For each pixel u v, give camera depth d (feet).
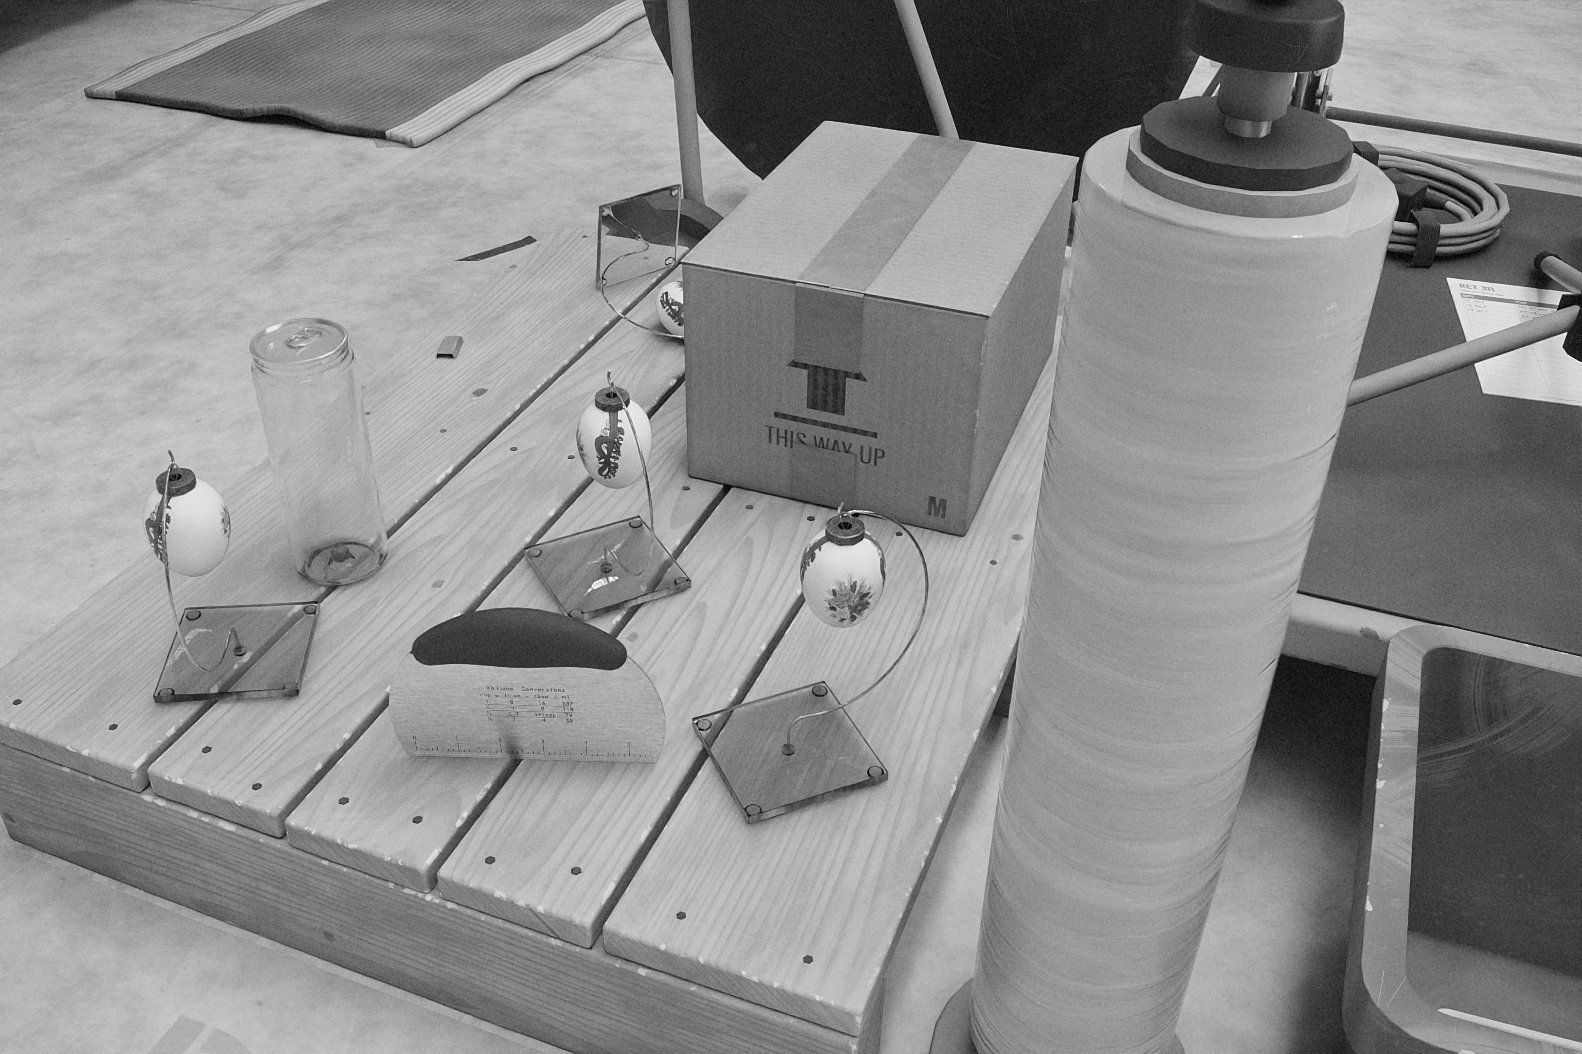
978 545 3.444
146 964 2.900
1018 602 3.267
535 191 6.197
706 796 2.764
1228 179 1.595
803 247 3.397
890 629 3.183
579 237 4.850
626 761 2.837
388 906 2.708
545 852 2.645
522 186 6.241
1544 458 3.360
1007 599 3.275
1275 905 3.070
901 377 3.285
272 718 2.922
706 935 2.494
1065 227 3.951
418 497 3.579
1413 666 2.604
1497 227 4.290
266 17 8.101
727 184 6.283
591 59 7.690
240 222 5.907
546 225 5.906
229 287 5.415
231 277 5.485
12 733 2.899
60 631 3.133
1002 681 3.096
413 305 5.307
